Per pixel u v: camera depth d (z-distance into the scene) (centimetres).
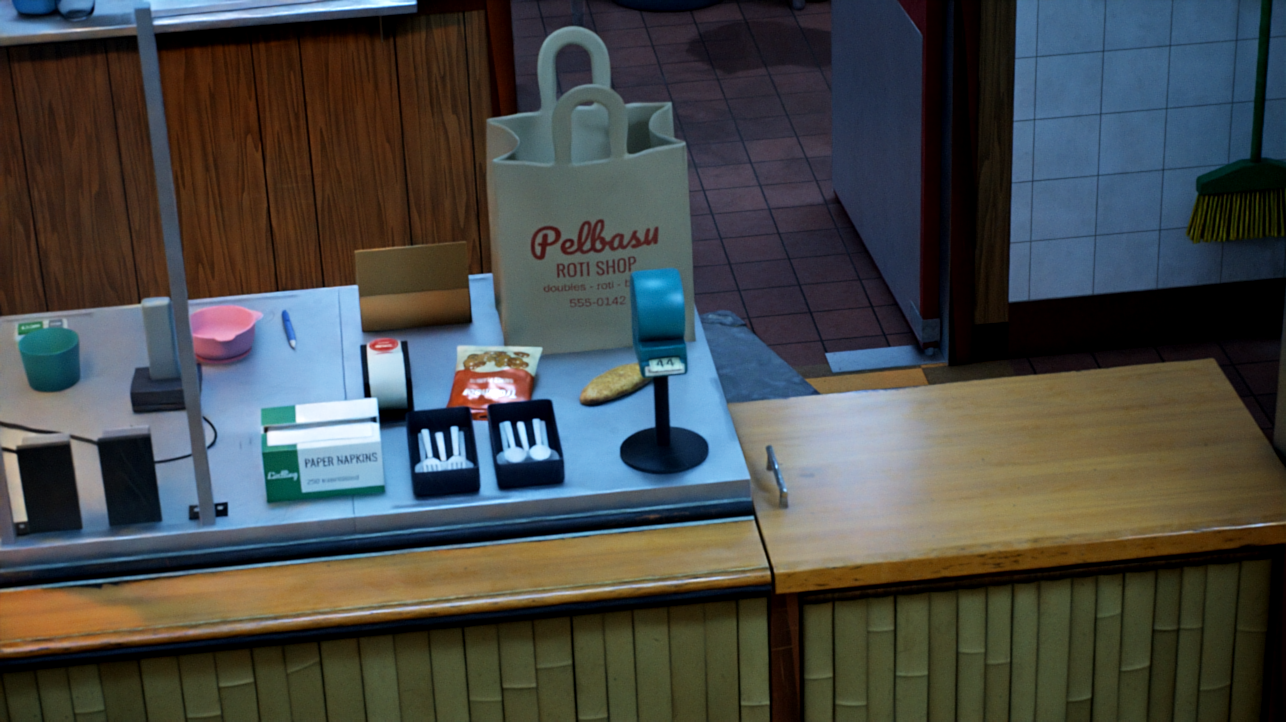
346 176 620.3
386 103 613.4
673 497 435.7
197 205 619.2
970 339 658.5
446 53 609.8
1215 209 640.4
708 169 765.2
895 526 432.1
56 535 428.4
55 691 420.8
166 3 581.8
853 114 710.0
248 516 431.2
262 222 623.0
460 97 614.9
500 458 440.7
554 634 426.9
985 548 425.6
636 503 435.4
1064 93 632.5
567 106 450.8
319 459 432.2
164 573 427.5
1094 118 636.3
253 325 476.2
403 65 609.8
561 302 470.4
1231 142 643.5
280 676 424.7
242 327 482.8
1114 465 445.9
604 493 433.8
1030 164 639.8
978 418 460.8
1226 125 641.3
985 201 642.8
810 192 749.6
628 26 861.2
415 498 434.1
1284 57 635.1
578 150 480.0
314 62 607.0
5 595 424.2
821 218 735.1
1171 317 663.2
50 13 584.5
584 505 434.4
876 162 690.3
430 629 421.6
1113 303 659.4
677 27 858.9
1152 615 440.3
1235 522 429.5
